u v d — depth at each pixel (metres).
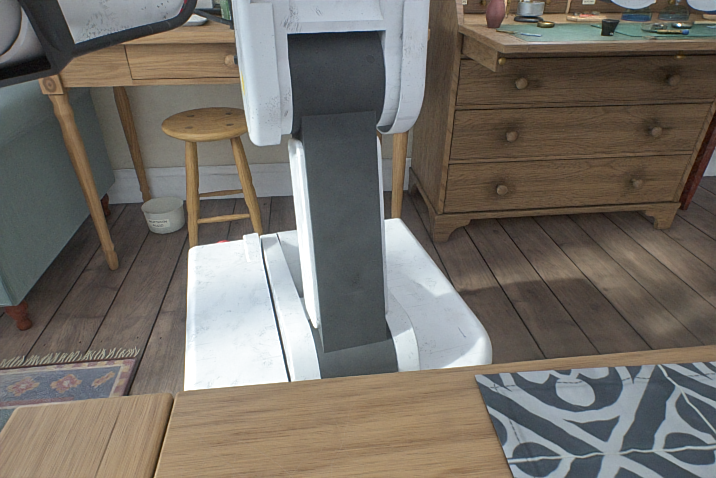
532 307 1.447
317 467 0.196
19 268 1.257
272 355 0.753
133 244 1.750
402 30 0.552
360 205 0.623
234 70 1.314
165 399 0.225
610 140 1.637
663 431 0.209
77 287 1.523
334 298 0.652
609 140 1.636
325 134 0.583
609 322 1.390
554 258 1.683
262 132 0.561
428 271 0.955
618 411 0.218
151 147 1.946
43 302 1.458
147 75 1.295
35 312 1.417
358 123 0.591
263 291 0.896
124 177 1.982
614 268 1.630
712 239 1.800
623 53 1.482
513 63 1.457
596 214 1.970
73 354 1.269
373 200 0.626
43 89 1.274
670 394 0.227
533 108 1.541
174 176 2.007
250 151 2.004
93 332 1.343
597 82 1.521
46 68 0.258
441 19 1.534
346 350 0.679
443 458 0.200
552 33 1.228
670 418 0.215
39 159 1.381
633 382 0.233
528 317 1.407
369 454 0.201
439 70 1.587
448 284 0.920
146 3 0.295
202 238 1.790
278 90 0.528
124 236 1.800
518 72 1.474
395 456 0.200
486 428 0.212
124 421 0.214
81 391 1.154
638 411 0.218
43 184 1.394
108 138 1.907
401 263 0.980
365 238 0.639
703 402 0.223
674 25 1.307
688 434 0.208
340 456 0.200
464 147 1.586
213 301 0.870
